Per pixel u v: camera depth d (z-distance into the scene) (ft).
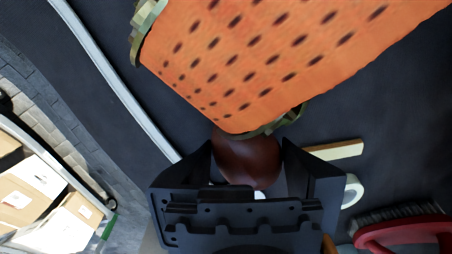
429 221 0.790
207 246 0.295
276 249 0.283
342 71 0.165
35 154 3.484
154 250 2.921
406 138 0.683
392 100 0.602
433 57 0.522
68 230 3.467
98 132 0.699
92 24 0.505
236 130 0.269
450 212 0.935
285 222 0.295
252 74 0.196
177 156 0.705
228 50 0.185
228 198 0.313
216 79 0.210
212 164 0.753
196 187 0.341
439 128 0.655
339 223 0.978
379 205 0.907
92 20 0.499
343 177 0.335
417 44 0.505
